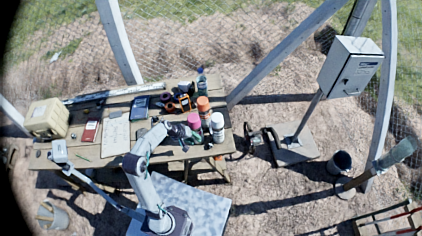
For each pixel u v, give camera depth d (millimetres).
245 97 2346
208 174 1722
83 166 840
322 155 1983
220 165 1487
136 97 1177
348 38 932
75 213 1168
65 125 925
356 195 1722
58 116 854
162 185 1043
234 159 1852
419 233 785
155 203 609
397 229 1312
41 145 819
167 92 1236
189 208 988
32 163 720
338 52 933
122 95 1195
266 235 1435
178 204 991
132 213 731
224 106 1259
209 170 1449
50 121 766
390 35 1244
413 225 833
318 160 1942
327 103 2454
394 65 1329
